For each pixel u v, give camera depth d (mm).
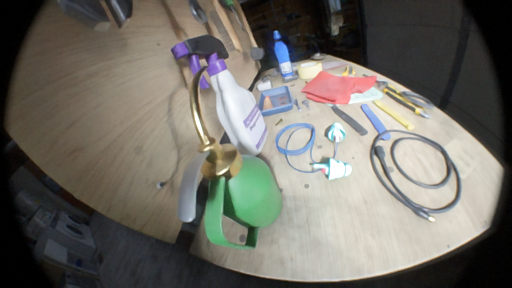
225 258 126
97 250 949
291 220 141
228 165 99
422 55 500
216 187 94
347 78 295
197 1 231
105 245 1024
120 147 93
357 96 276
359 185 136
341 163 146
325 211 133
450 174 65
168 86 161
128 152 101
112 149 85
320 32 2832
